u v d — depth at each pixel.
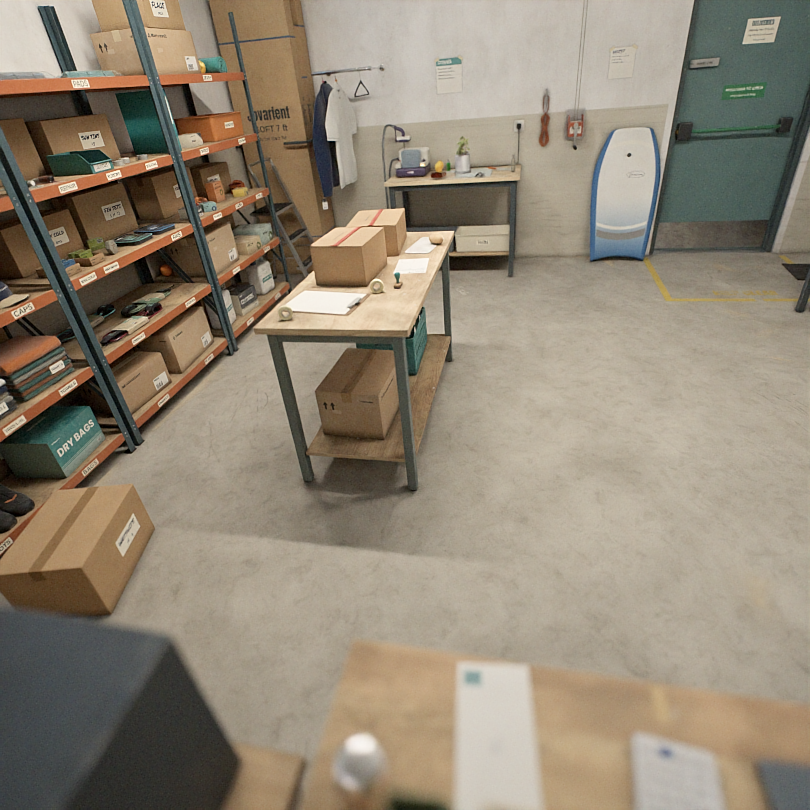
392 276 2.283
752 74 3.875
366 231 2.299
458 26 3.995
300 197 4.576
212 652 1.684
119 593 1.896
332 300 2.080
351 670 0.826
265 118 4.267
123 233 2.992
